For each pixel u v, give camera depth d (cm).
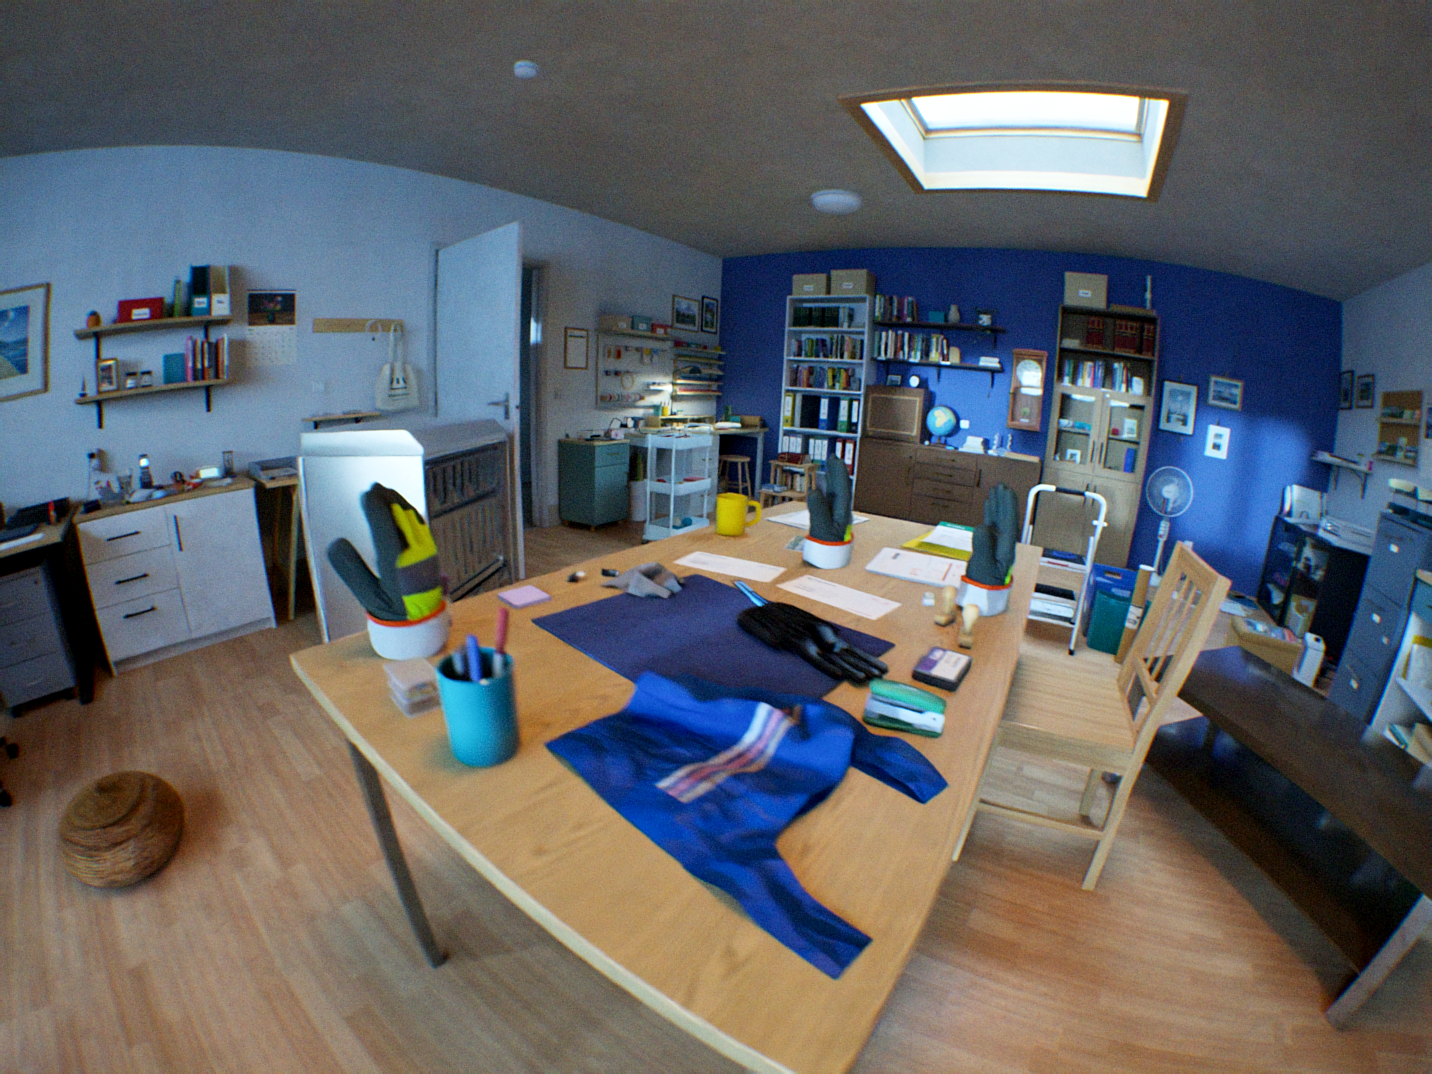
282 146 204.9
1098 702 118.8
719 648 81.2
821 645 79.2
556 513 445.9
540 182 325.1
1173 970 79.8
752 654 79.7
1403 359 154.2
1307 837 87.2
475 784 49.7
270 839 113.6
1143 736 98.6
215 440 229.5
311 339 261.5
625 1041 81.2
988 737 60.0
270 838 113.9
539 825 45.4
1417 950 41.9
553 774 52.5
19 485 139.2
